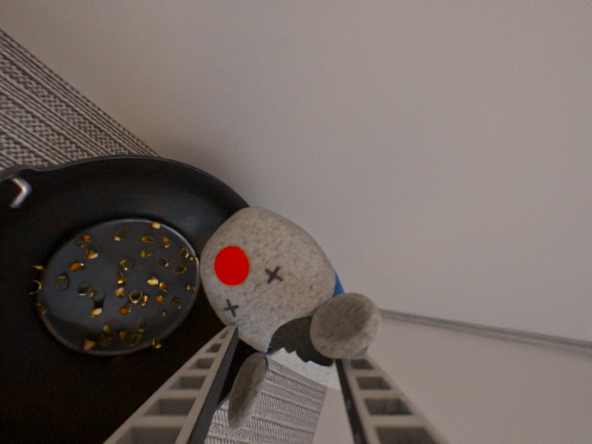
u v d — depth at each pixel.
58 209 0.288
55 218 0.300
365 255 0.501
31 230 0.275
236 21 0.226
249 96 0.289
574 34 0.153
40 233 0.297
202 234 0.463
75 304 0.375
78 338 0.372
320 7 0.192
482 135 0.223
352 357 0.096
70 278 0.375
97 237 0.405
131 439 0.073
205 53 0.265
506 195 0.264
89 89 0.403
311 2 0.192
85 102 0.424
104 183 0.296
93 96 0.415
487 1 0.156
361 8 0.183
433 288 0.503
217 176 0.473
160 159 0.288
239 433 0.525
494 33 0.167
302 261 0.130
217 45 0.252
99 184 0.293
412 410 0.079
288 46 0.226
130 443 0.072
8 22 0.347
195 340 0.415
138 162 0.282
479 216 0.302
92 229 0.401
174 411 0.084
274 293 0.126
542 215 0.266
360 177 0.326
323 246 0.543
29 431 0.218
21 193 0.197
